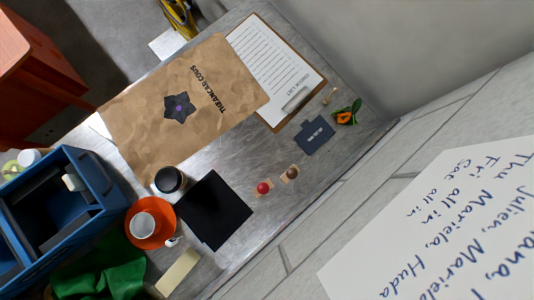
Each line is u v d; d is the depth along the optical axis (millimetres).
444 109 485
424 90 618
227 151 763
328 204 540
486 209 183
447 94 564
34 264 577
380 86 743
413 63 591
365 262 243
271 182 734
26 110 1166
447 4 445
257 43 820
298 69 808
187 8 1085
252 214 733
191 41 821
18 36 928
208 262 708
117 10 1757
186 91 790
